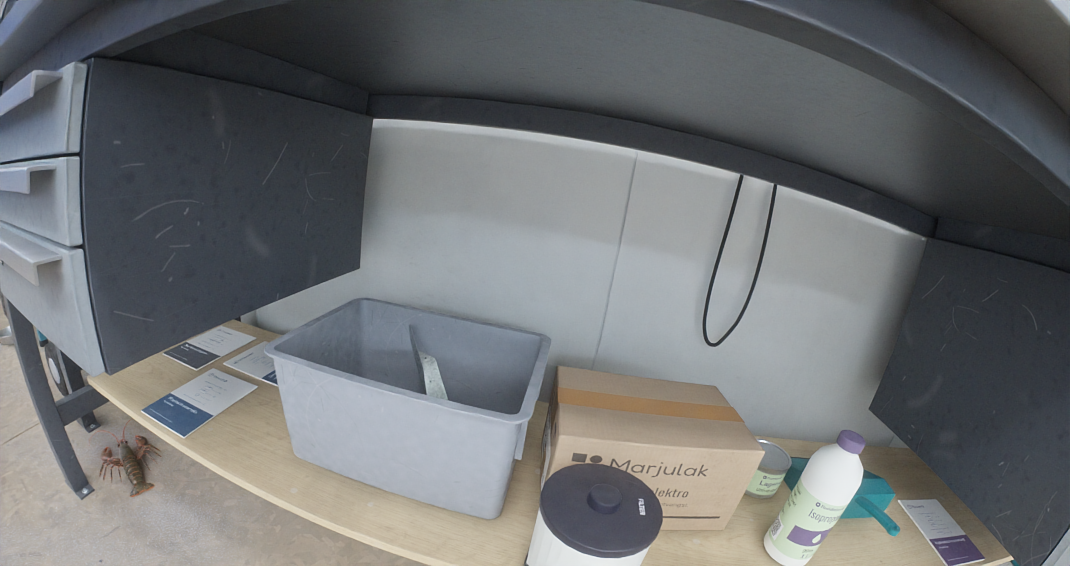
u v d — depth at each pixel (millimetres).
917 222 619
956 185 351
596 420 527
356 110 658
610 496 398
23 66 177
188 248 354
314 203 591
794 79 282
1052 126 99
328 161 600
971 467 393
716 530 536
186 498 571
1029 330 329
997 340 397
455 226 870
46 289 224
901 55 117
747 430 542
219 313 422
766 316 833
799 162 623
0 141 193
